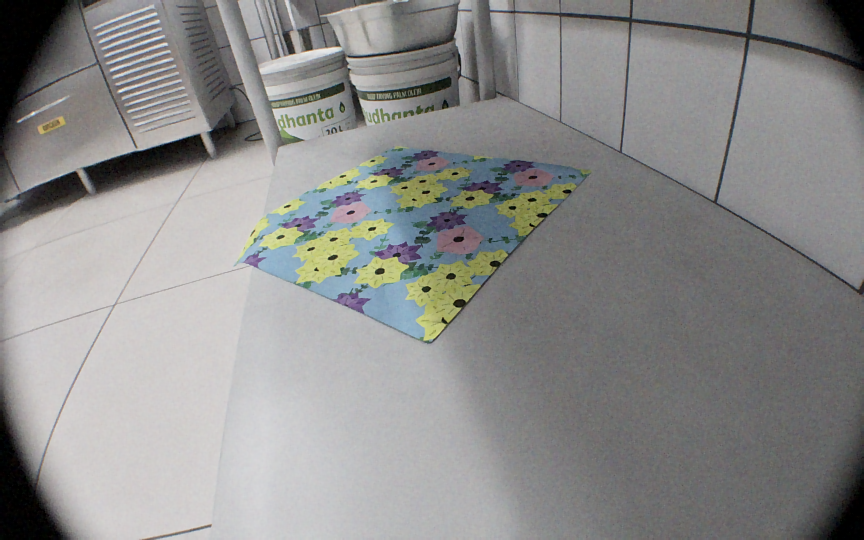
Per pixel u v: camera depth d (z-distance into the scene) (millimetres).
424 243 468
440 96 1030
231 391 325
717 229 415
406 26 892
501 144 698
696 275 362
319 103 1154
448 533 219
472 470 247
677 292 348
